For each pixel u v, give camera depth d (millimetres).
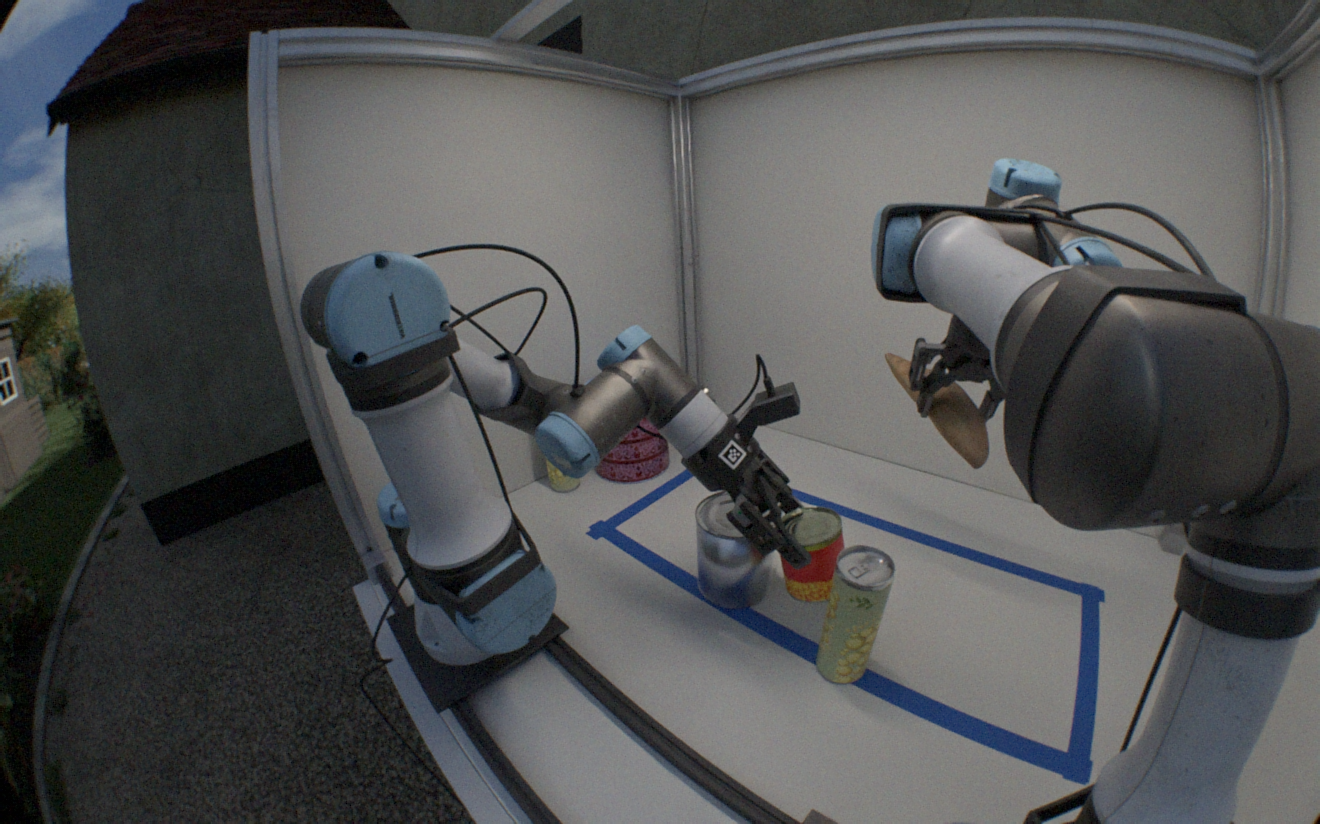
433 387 265
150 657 936
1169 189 376
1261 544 68
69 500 1777
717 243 974
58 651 640
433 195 597
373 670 400
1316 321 182
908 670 416
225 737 789
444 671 417
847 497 747
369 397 240
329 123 453
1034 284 135
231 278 1776
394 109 514
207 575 1474
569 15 1237
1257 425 60
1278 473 59
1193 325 72
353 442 586
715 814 298
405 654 433
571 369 872
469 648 424
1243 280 323
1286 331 62
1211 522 93
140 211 1263
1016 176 277
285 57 357
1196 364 68
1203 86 270
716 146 890
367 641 1303
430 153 575
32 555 1036
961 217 226
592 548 663
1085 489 92
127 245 1251
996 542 585
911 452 808
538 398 409
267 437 2093
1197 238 365
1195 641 90
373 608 531
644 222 927
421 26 2046
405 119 530
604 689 415
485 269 693
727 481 433
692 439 436
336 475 548
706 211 965
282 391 2127
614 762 351
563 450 368
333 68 429
